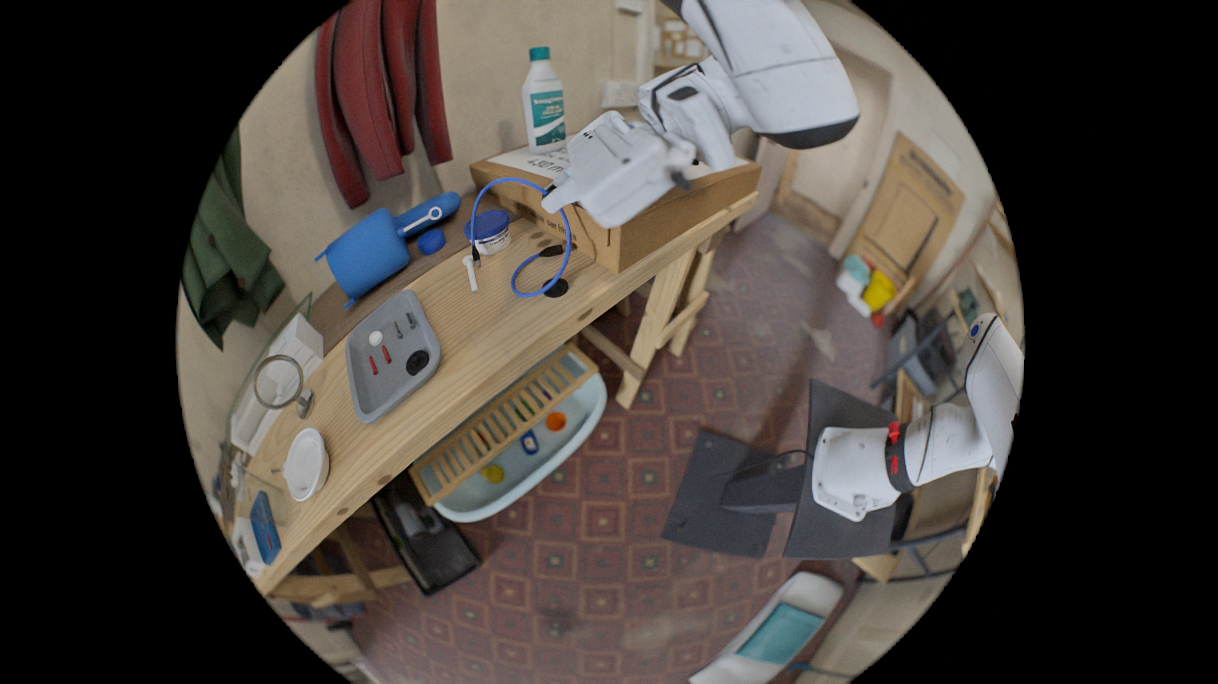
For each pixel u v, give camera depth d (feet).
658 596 1.970
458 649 1.243
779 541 2.171
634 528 2.502
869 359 3.628
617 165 0.490
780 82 0.239
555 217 1.010
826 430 1.080
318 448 0.480
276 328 0.838
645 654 1.436
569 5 0.749
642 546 2.369
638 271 1.031
